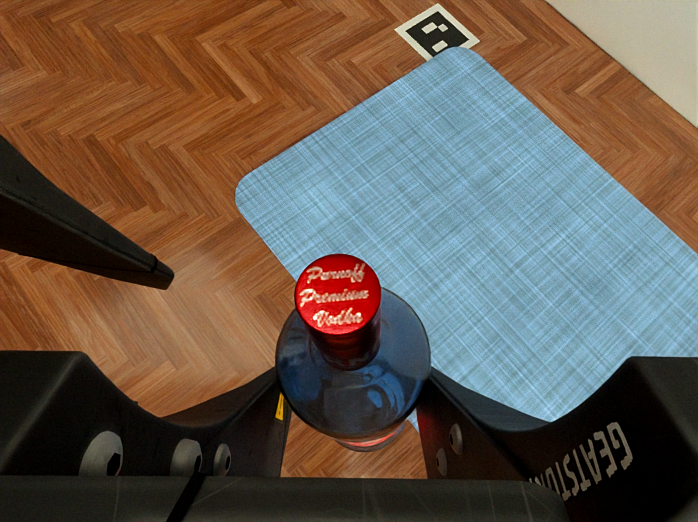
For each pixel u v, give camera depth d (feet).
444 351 1.268
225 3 1.651
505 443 0.233
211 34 1.596
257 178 1.407
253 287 1.290
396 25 1.688
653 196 1.521
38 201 0.281
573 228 1.444
